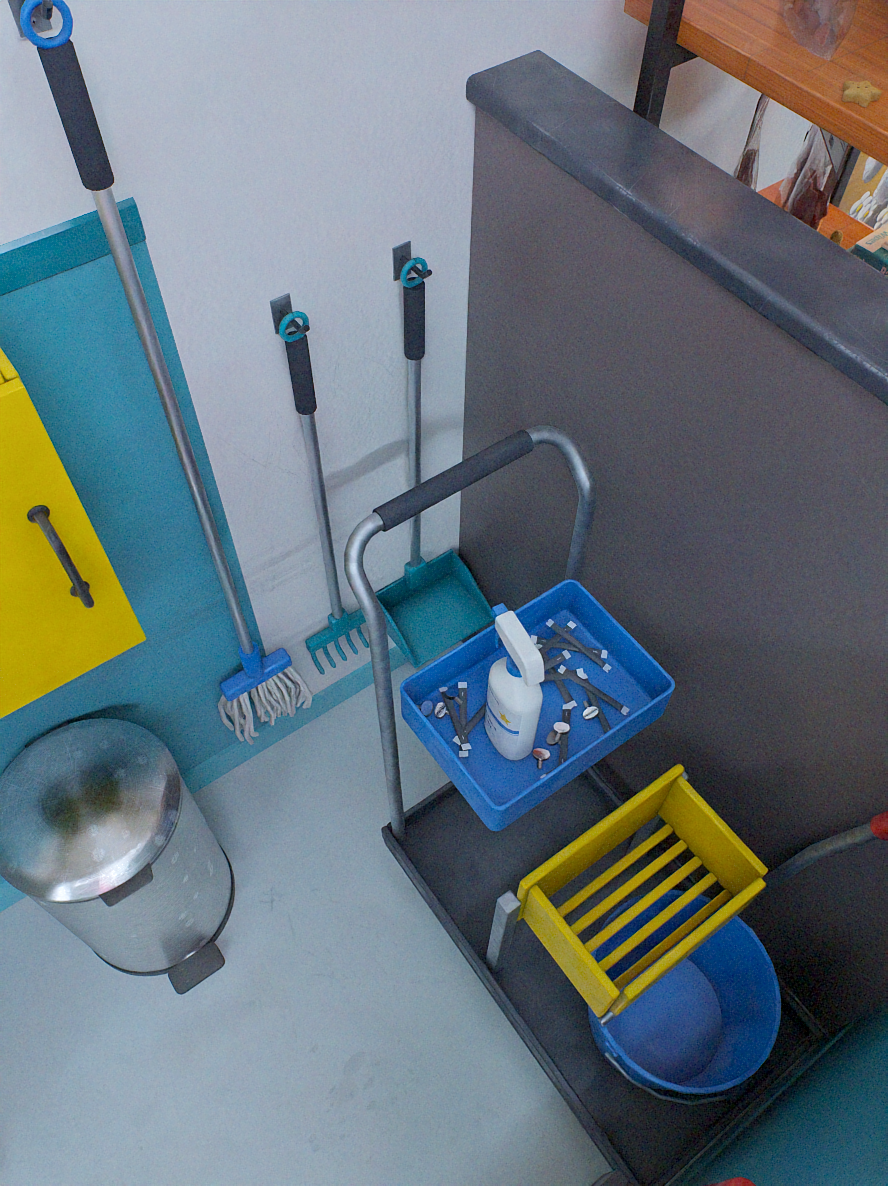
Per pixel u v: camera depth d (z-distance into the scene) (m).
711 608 1.227
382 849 1.823
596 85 1.223
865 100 0.919
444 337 1.386
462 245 1.277
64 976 1.692
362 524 1.078
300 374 1.201
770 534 1.060
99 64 0.845
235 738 1.845
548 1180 1.522
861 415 0.873
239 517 1.390
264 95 0.958
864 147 0.926
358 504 1.548
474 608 1.838
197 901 1.568
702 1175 1.391
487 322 1.340
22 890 1.311
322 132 1.027
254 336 1.168
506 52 1.101
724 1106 1.458
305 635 1.735
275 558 1.514
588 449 1.284
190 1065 1.612
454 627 1.813
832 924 1.369
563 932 1.204
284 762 1.924
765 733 1.267
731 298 0.935
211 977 1.691
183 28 0.867
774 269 0.897
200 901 1.581
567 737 1.261
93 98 0.862
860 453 0.896
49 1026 1.646
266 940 1.727
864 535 0.943
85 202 0.924
